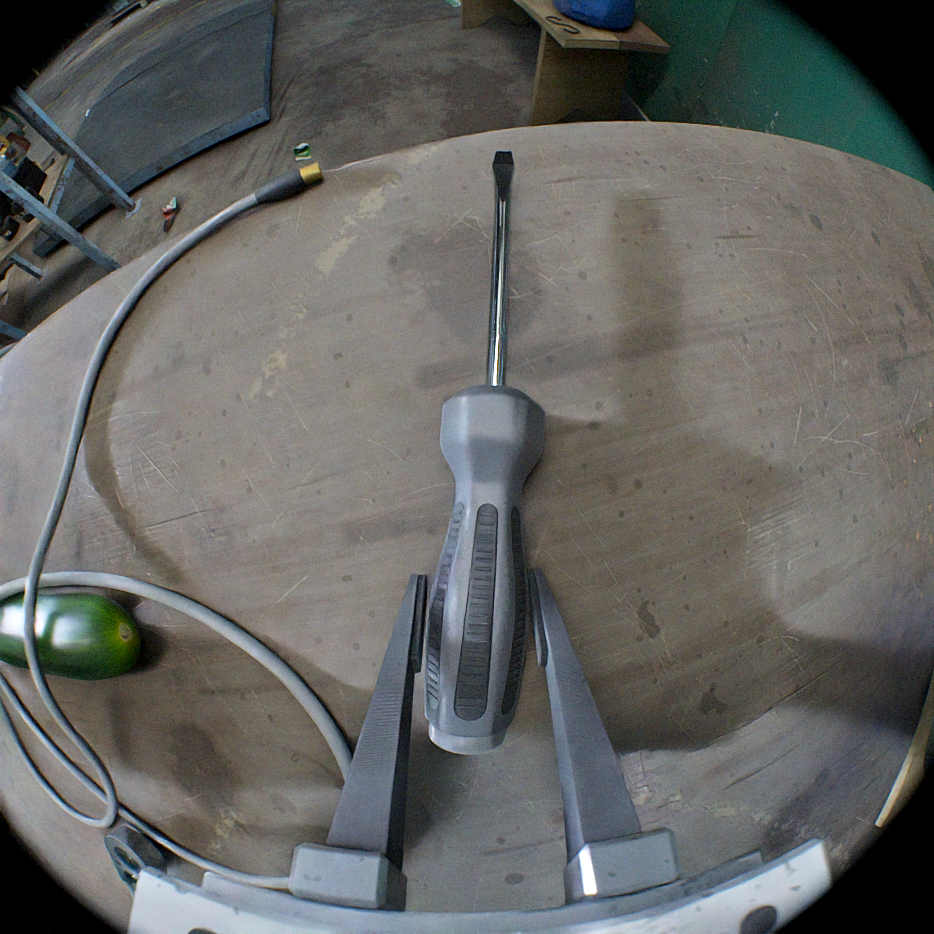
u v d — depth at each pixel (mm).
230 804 135
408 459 148
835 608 127
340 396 152
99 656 115
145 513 153
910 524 126
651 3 603
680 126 160
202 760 138
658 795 124
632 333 148
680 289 149
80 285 1196
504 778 131
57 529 157
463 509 124
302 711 139
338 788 134
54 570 154
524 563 125
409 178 163
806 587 130
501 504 121
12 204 730
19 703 145
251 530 149
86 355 167
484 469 122
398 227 160
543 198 157
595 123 162
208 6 1584
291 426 152
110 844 107
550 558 140
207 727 140
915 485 128
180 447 155
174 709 142
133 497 154
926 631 116
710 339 145
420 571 143
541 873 123
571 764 72
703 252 150
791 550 133
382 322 155
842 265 145
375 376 152
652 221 153
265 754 138
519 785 130
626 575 138
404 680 97
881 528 128
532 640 137
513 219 157
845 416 137
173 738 140
